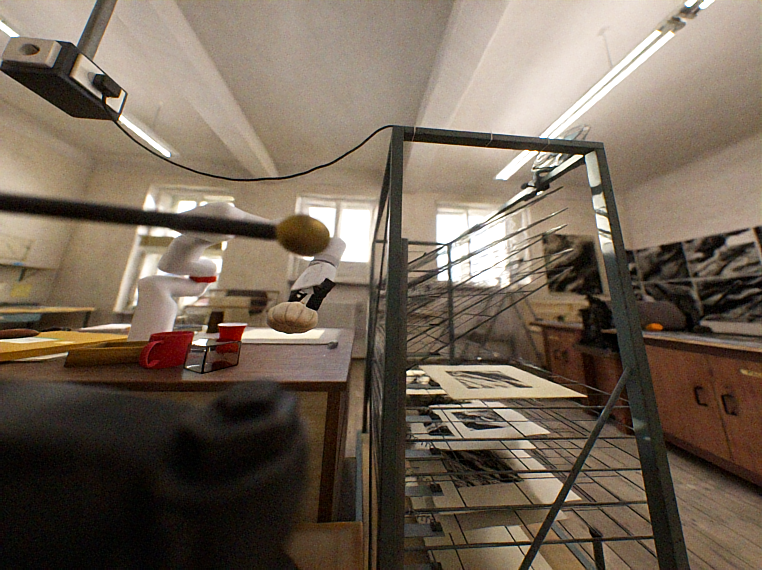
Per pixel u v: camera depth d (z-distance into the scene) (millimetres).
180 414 123
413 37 1620
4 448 89
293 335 946
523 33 1578
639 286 3427
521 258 2793
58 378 399
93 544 85
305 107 2227
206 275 743
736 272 2569
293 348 707
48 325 2710
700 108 2122
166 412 122
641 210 3491
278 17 1526
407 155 2782
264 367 497
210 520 80
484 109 2195
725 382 1047
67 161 2878
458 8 1332
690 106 2104
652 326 1506
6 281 2441
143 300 630
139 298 634
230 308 2578
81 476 89
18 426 94
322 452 398
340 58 1772
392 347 404
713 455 1074
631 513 853
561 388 581
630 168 3046
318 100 2146
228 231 176
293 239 176
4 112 2322
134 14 1366
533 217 3543
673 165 2960
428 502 559
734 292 2576
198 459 91
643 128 2372
